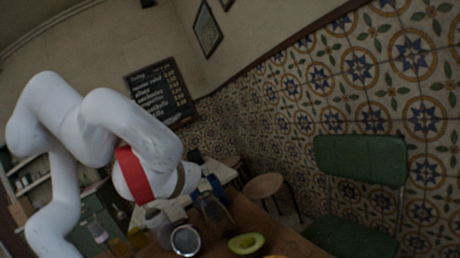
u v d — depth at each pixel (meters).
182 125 1.979
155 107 1.848
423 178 0.422
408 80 0.386
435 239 0.381
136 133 0.212
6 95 1.150
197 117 1.919
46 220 0.220
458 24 0.184
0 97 1.108
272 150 1.399
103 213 1.274
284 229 0.390
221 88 1.722
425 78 0.333
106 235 0.427
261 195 1.107
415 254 0.478
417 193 0.454
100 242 0.404
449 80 0.266
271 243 0.365
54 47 1.395
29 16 1.019
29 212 1.034
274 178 1.240
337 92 0.664
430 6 0.230
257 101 1.273
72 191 0.316
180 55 1.953
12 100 1.196
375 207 0.674
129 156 0.219
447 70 0.262
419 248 0.458
